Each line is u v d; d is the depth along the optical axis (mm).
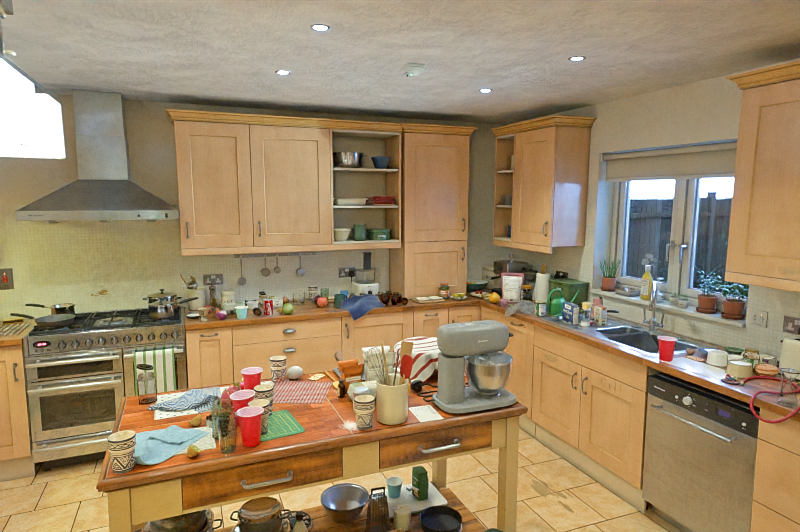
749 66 2885
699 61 2763
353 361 2468
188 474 1777
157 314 3672
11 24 2219
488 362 2293
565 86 3353
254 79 3170
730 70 2970
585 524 2956
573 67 2862
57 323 3437
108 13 2057
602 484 3350
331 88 3416
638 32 2264
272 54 2608
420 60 2706
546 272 4637
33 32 2320
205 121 3785
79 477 3448
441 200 4546
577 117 3940
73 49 2574
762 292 2939
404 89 3438
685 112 3323
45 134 618
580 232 4149
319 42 2399
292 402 2301
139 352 3516
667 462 2852
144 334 3579
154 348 3602
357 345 4163
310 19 2090
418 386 2431
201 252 3890
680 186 3551
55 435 3450
